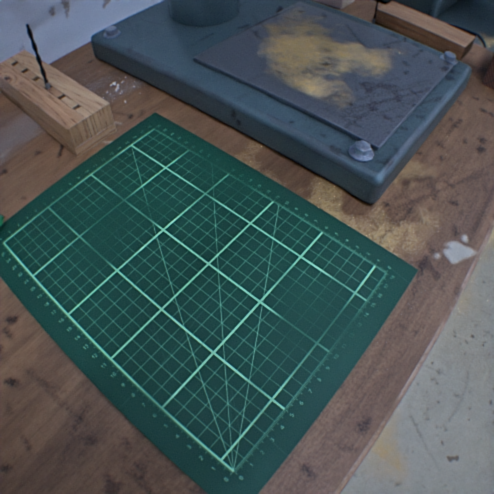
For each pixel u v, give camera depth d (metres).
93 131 0.390
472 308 1.247
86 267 0.317
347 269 0.320
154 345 0.282
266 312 0.298
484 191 0.375
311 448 0.247
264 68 0.413
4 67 0.436
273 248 0.330
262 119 0.377
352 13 0.586
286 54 0.430
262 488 0.232
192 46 0.449
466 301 1.261
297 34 0.458
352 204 0.361
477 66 0.514
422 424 1.043
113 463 0.238
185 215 0.348
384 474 0.971
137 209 0.351
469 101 0.462
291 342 0.285
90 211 0.350
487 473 0.955
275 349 0.282
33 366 0.272
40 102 0.390
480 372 1.124
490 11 1.026
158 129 0.412
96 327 0.289
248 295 0.306
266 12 0.503
